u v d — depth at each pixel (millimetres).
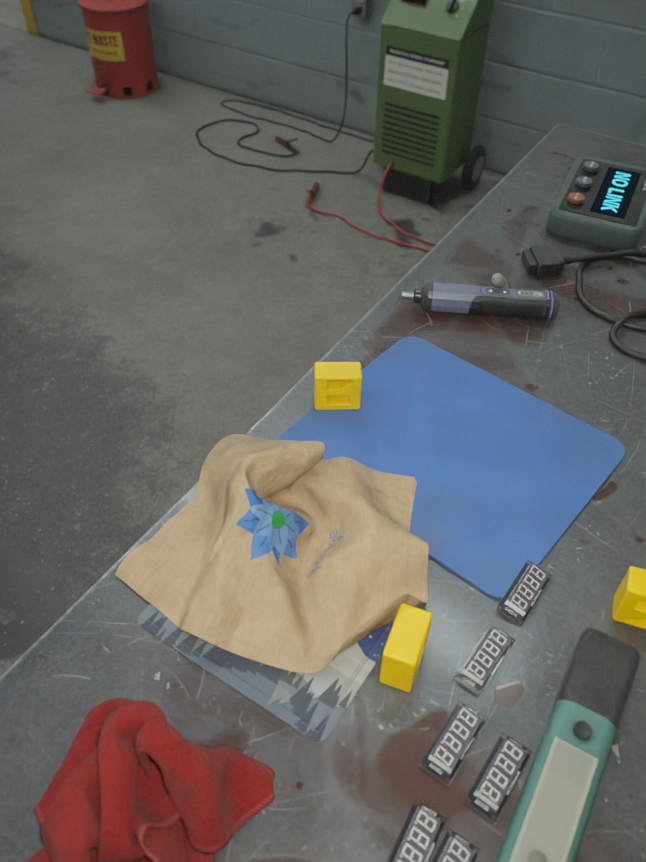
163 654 665
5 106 3474
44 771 595
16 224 2784
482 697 641
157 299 2481
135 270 2592
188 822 534
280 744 612
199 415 2114
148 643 672
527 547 743
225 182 3017
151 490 1926
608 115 2732
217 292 2511
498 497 786
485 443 839
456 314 1004
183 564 722
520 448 834
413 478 800
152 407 2134
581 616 696
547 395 899
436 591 712
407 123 2743
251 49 3397
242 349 2312
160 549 738
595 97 2720
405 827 566
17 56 3884
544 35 2688
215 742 612
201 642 672
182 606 693
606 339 973
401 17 2542
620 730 623
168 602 697
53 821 505
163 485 1938
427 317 999
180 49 3617
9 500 1899
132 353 2293
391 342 963
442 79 2570
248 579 675
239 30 3371
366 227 2799
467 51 2535
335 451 828
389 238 2734
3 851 556
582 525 767
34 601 1702
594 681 617
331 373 840
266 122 3394
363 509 725
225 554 672
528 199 1214
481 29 2560
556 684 650
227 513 697
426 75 2593
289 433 846
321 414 867
